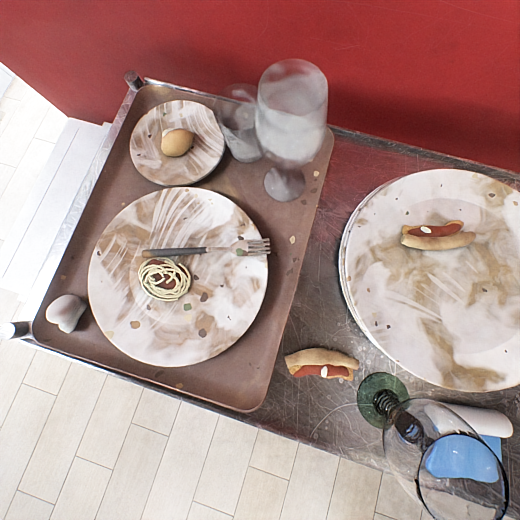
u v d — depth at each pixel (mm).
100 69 577
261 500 1059
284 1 327
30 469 1096
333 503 1052
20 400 1151
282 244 372
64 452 1107
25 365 1180
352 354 344
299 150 401
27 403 1148
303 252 353
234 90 512
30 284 700
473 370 307
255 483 1071
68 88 701
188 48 445
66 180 761
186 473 1083
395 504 1047
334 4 313
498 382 299
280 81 455
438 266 339
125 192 393
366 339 347
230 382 337
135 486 1077
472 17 285
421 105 415
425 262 340
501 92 356
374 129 500
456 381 301
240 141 406
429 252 343
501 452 307
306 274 366
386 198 351
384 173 394
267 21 358
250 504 1057
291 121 398
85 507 1065
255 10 349
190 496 1066
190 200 369
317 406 332
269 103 518
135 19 420
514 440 320
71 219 389
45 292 348
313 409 331
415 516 1038
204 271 358
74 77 639
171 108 404
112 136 416
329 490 1061
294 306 357
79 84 664
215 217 368
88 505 1066
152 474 1084
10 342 1201
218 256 362
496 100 369
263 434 1106
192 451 1099
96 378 1163
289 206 383
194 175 380
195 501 1063
